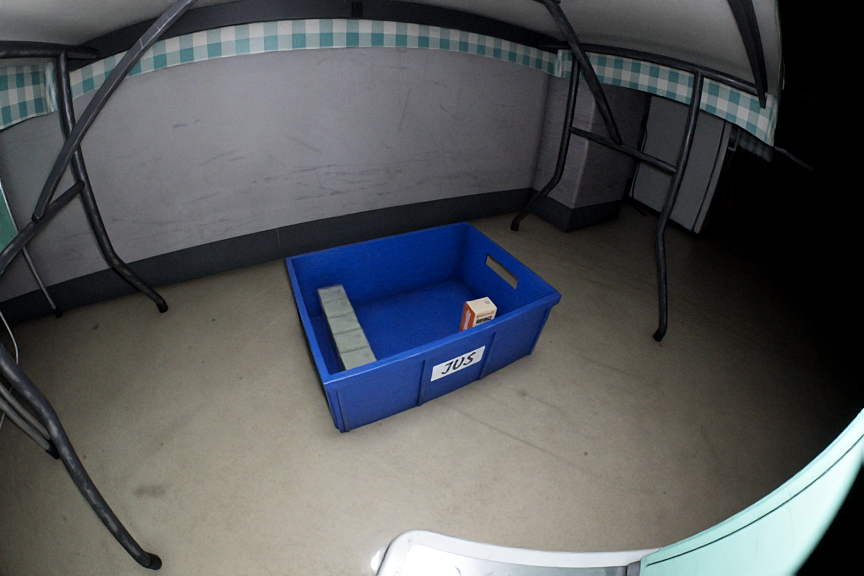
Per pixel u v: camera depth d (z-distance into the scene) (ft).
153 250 2.353
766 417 1.044
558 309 2.403
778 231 4.906
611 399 1.625
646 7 0.866
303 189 2.736
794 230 5.540
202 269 2.667
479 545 0.683
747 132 3.116
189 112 1.953
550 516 1.075
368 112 2.599
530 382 1.816
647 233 3.726
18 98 0.774
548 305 1.685
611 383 1.732
